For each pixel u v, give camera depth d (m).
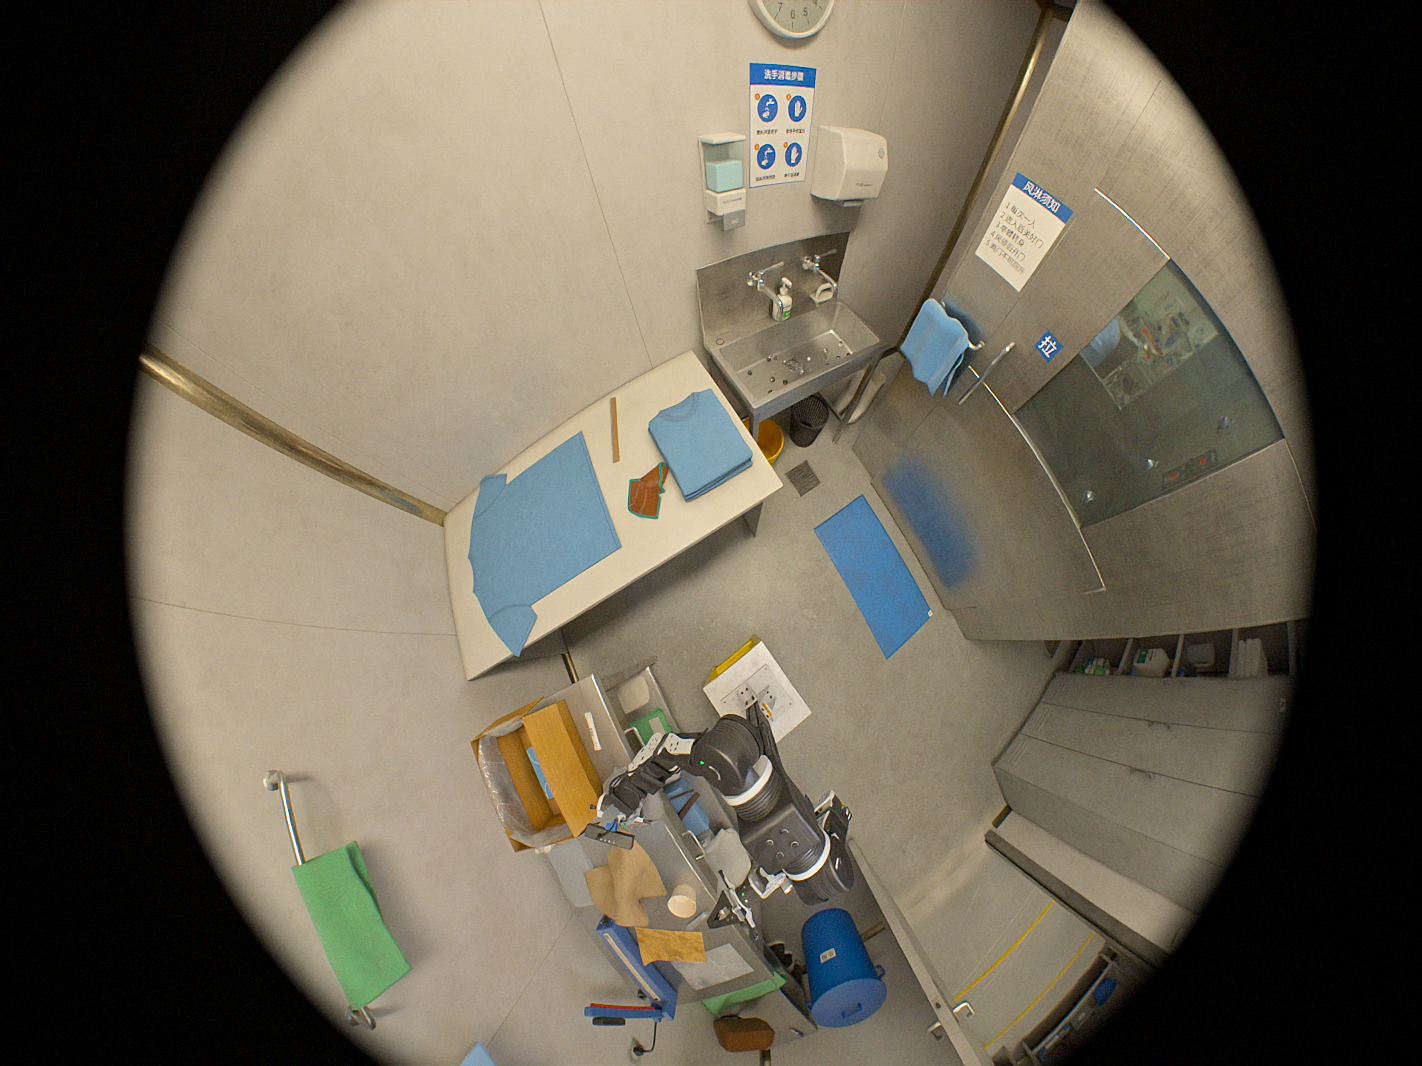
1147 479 0.495
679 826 0.730
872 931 0.834
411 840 0.295
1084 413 0.946
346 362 0.368
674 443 0.960
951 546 1.268
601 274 0.716
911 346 0.968
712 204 0.638
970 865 0.892
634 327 0.946
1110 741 0.525
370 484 0.635
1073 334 0.396
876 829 1.114
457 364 0.637
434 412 0.684
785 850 0.299
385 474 0.673
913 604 1.520
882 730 1.315
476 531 0.973
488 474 1.044
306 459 0.379
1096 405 0.852
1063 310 0.393
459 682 0.759
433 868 0.295
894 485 1.547
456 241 0.398
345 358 0.360
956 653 1.396
